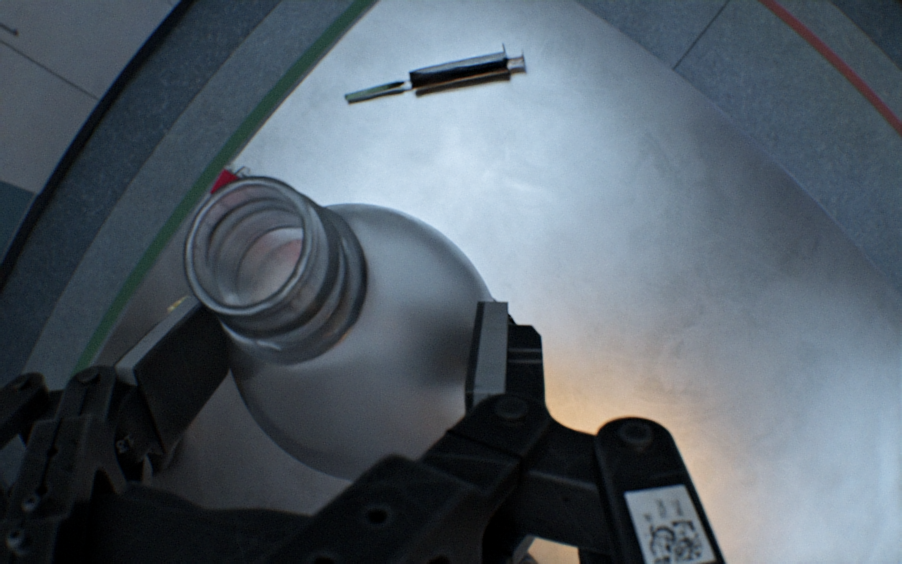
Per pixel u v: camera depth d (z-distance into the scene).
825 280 0.444
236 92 1.575
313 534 0.056
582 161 0.491
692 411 0.452
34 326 1.616
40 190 1.547
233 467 0.506
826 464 0.423
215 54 1.609
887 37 1.290
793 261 0.451
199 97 1.597
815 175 1.297
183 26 1.652
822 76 1.320
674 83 0.487
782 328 0.447
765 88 1.345
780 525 0.423
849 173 1.280
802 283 0.448
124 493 0.068
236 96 1.573
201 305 0.126
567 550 0.453
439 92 0.518
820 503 0.419
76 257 1.610
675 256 0.470
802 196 0.456
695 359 0.457
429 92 0.520
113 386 0.091
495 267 0.492
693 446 0.448
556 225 0.488
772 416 0.439
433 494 0.062
